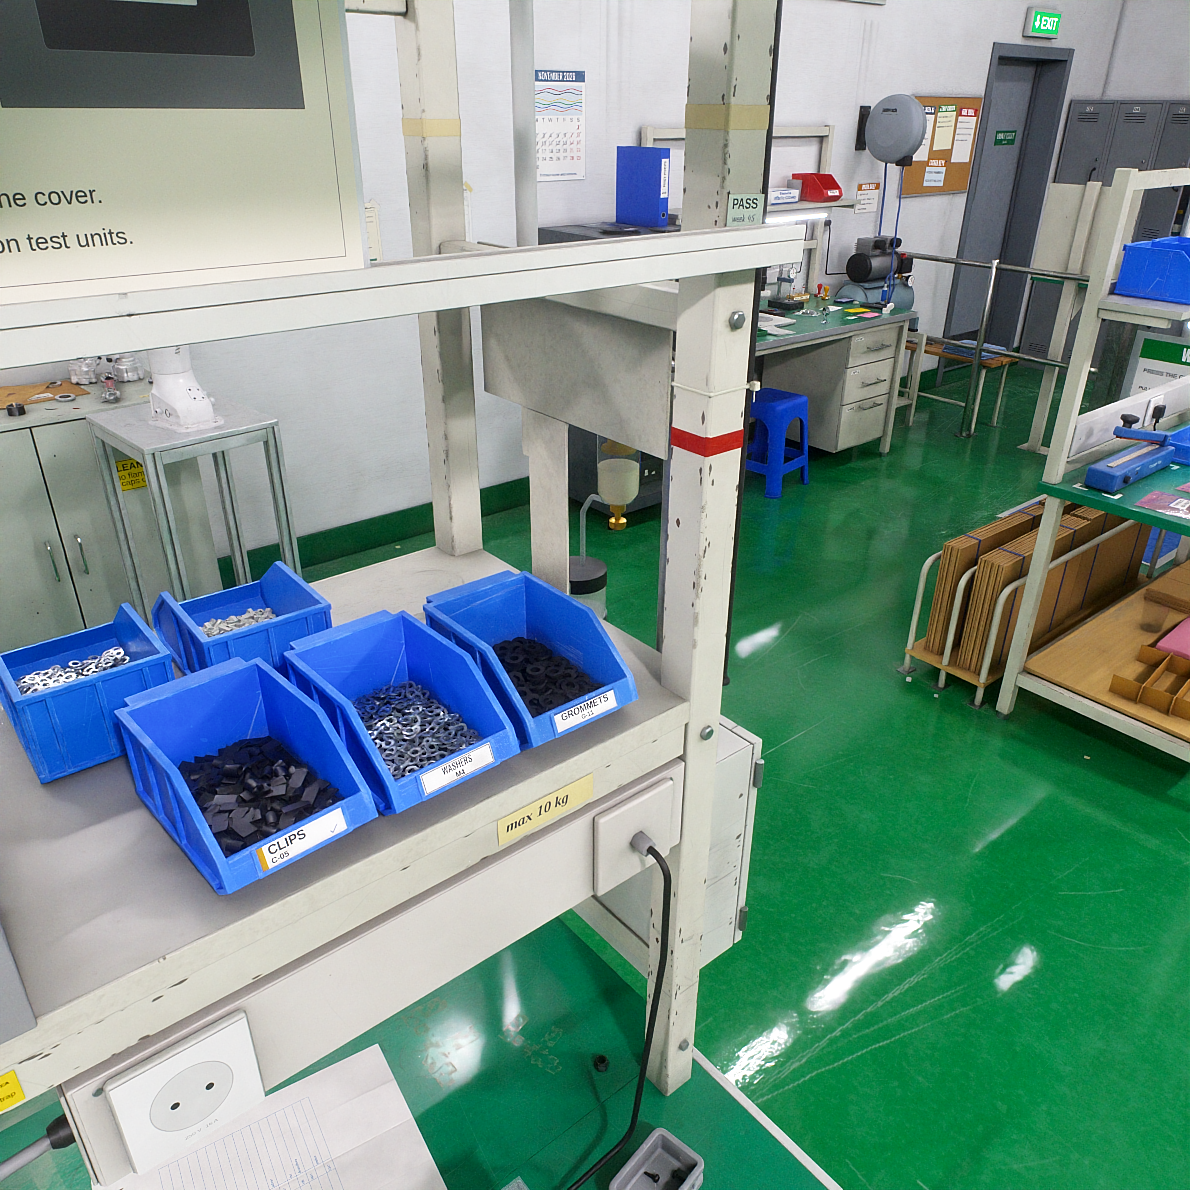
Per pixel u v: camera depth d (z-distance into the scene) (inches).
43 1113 39.75
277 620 29.96
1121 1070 77.27
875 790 108.55
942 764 112.96
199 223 16.22
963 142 231.54
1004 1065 77.57
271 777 26.39
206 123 15.74
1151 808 106.22
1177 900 93.92
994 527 127.50
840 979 85.04
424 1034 43.33
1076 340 100.51
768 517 179.98
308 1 16.05
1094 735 118.47
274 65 16.07
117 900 23.38
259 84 16.03
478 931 28.54
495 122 152.12
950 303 253.50
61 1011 20.58
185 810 23.67
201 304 16.30
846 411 197.55
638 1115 39.92
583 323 32.31
